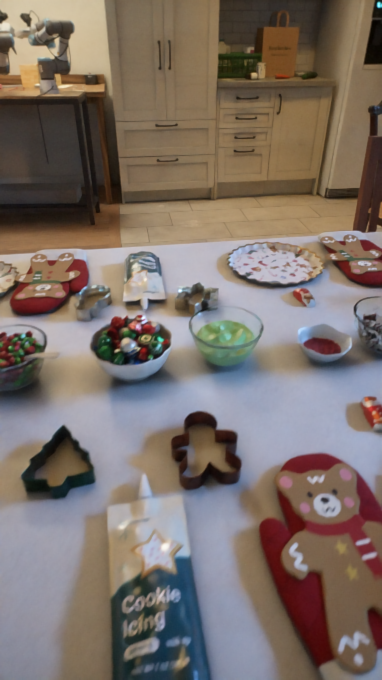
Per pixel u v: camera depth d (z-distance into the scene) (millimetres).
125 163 3519
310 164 3773
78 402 646
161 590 397
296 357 735
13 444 580
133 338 659
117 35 3030
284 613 411
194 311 836
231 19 3578
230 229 3248
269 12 3590
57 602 419
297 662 379
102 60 3605
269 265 1025
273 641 392
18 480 533
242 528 481
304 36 3726
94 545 465
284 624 403
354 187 3746
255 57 3469
